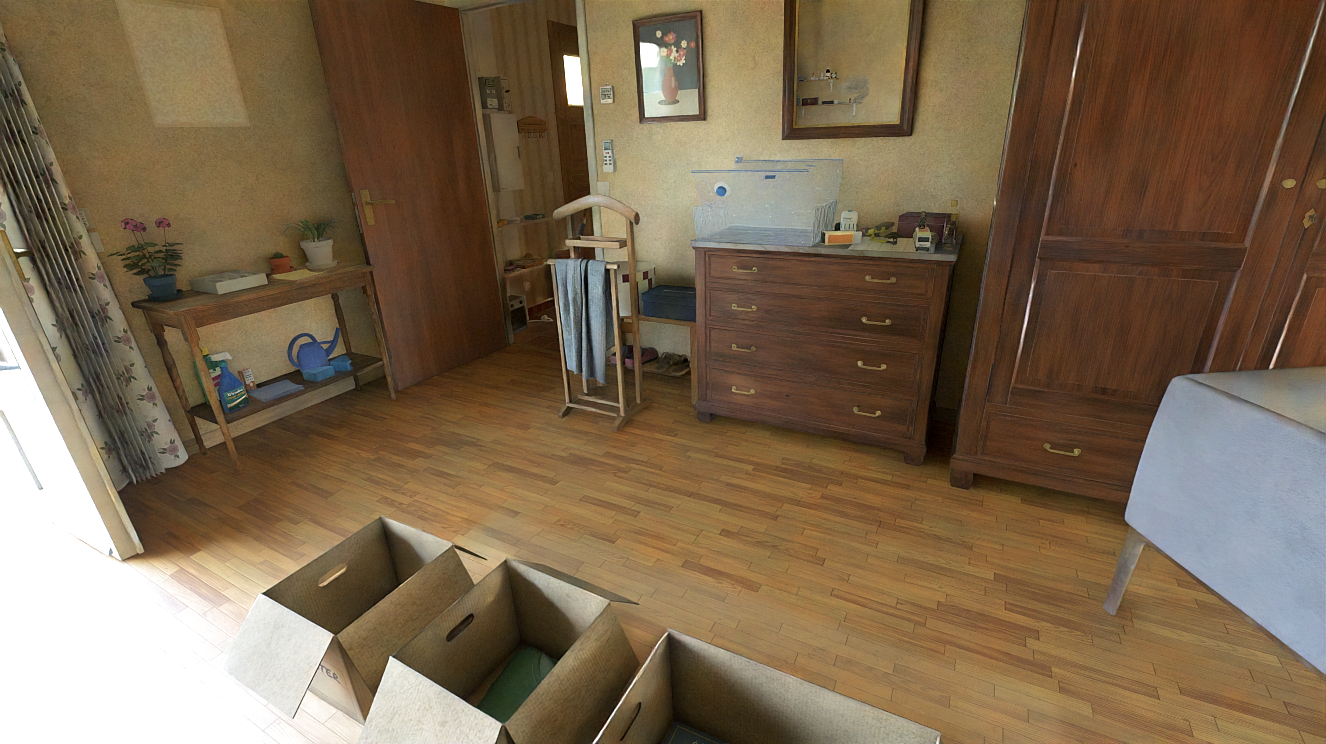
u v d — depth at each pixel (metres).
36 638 1.643
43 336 1.684
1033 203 1.759
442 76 3.154
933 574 1.768
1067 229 1.746
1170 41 1.492
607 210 3.173
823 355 2.367
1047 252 1.786
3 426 2.047
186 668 1.534
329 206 3.070
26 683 1.498
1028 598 1.661
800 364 2.430
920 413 2.257
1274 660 1.426
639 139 2.935
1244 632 1.511
